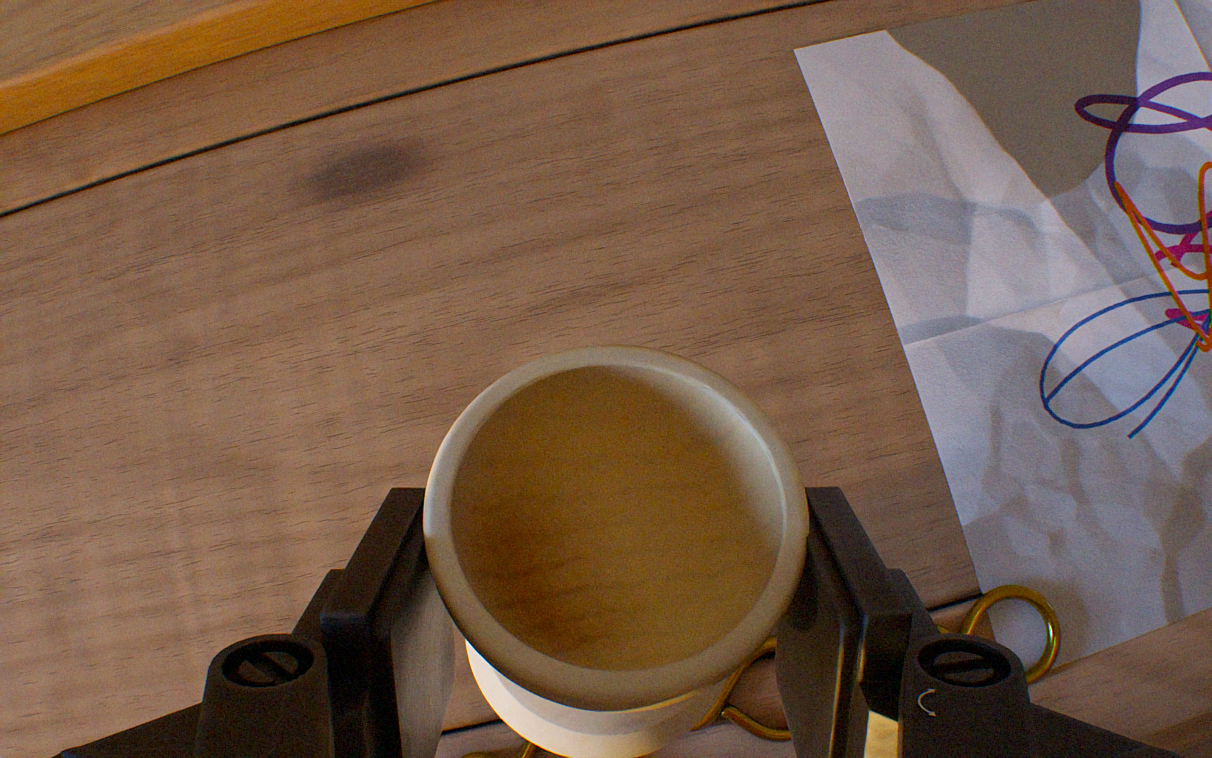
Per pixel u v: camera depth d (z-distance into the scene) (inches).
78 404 9.50
